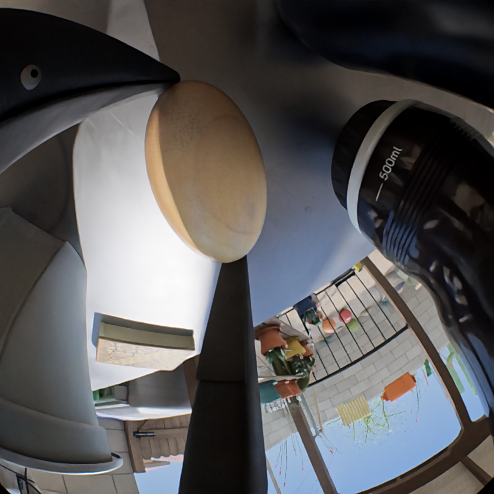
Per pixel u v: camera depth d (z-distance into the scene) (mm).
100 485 417
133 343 160
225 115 53
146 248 119
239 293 90
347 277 1986
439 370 904
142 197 98
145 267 128
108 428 902
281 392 1188
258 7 50
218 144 54
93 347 181
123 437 934
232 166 58
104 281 125
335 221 151
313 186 124
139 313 158
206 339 78
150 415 718
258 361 3414
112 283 129
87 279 115
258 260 154
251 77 74
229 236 73
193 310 175
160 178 58
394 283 2457
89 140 70
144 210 103
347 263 199
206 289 160
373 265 1756
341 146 77
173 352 187
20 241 66
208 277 151
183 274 142
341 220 153
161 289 146
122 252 115
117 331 158
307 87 82
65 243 94
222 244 75
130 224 105
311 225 146
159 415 749
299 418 1310
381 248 70
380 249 72
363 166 64
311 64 74
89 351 186
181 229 71
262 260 156
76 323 79
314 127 98
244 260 106
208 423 53
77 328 79
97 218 96
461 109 102
